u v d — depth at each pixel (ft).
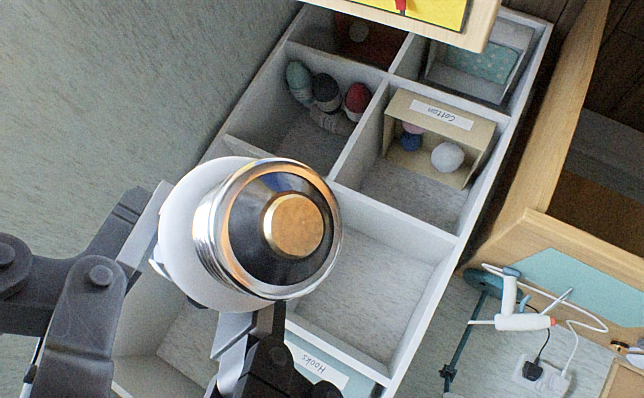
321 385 0.318
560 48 3.340
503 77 3.858
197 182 0.262
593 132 3.790
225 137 3.271
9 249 0.211
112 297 0.245
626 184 3.622
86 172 2.335
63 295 0.222
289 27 3.521
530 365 3.123
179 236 0.251
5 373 2.321
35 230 2.157
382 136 3.878
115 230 0.300
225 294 0.262
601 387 3.111
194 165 3.327
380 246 3.783
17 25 1.575
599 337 2.936
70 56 1.898
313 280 0.218
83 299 0.230
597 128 3.795
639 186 3.588
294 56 3.584
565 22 3.130
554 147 2.029
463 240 2.634
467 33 1.005
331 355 2.614
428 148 3.853
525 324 2.355
